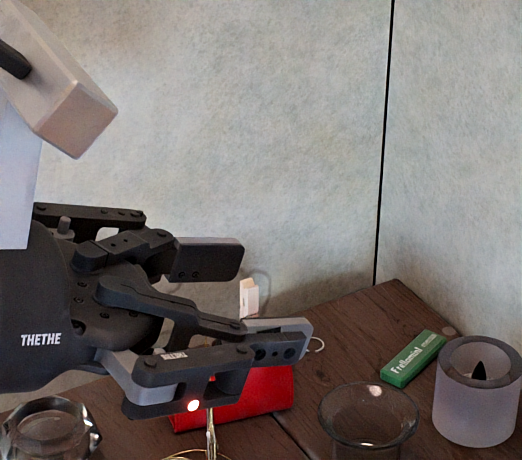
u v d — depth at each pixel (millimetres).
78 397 1088
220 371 582
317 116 1145
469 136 1083
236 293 1197
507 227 1071
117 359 573
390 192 1212
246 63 1080
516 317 1094
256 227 1171
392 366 1106
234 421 1067
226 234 1158
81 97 498
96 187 1065
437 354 1133
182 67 1051
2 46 502
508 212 1065
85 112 502
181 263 669
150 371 558
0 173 538
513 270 1080
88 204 1069
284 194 1169
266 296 1218
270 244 1189
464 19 1047
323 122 1151
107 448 1039
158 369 561
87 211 662
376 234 1278
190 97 1068
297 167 1161
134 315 593
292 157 1153
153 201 1100
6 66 506
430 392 1098
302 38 1096
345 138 1173
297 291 1235
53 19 974
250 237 1173
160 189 1098
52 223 650
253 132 1118
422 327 1169
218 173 1120
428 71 1109
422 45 1106
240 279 1192
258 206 1160
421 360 1114
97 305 592
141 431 1056
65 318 566
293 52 1098
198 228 1138
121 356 575
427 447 1045
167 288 1154
